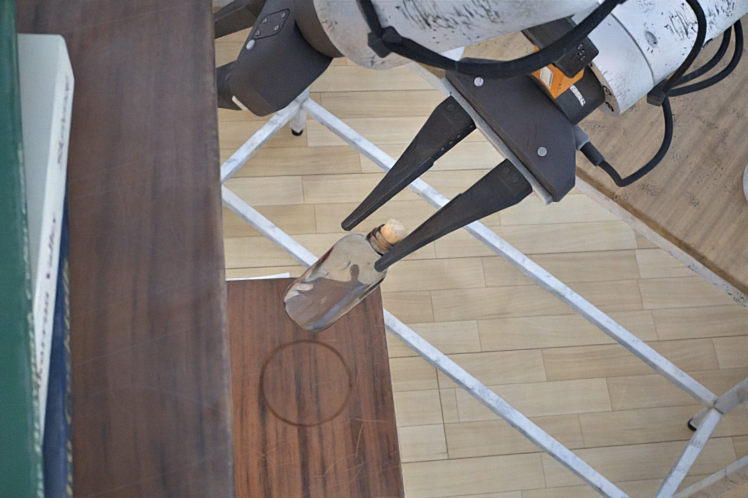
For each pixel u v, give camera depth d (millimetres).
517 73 454
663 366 1869
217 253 415
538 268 1925
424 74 1201
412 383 1934
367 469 965
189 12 465
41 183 362
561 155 624
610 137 1161
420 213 2095
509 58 1192
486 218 2109
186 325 400
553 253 2092
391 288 2014
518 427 1790
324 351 1010
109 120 436
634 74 621
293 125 2106
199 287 408
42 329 351
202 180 429
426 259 2051
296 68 523
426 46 475
